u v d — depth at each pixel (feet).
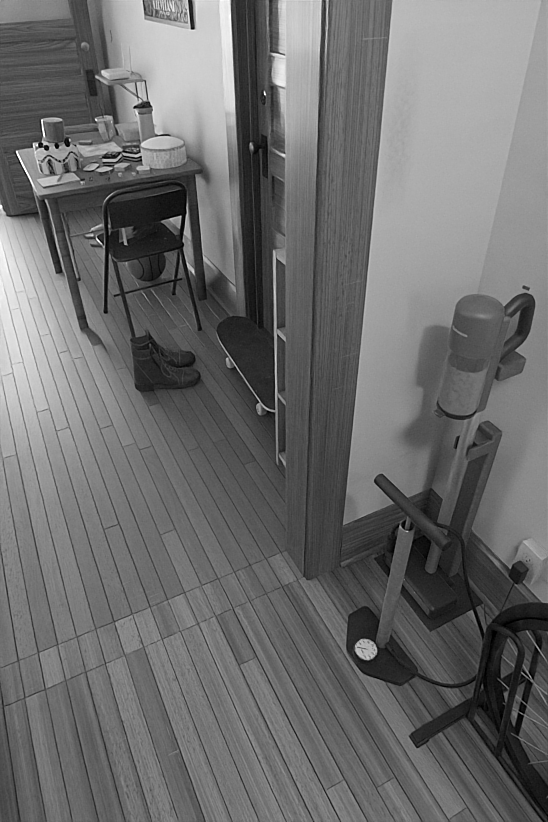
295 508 5.529
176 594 5.822
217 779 4.483
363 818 4.257
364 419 4.909
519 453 4.737
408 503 4.102
